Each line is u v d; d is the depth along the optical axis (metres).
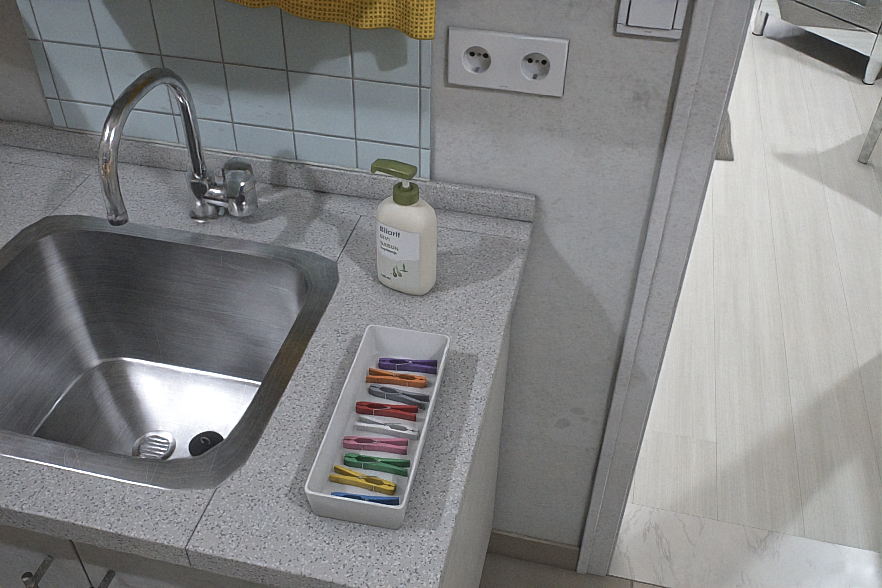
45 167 1.420
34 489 0.927
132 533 0.886
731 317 2.511
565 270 1.377
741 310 2.536
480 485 1.383
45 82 1.374
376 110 1.264
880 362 2.376
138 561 0.972
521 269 1.240
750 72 3.744
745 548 1.918
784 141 3.293
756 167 3.146
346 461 0.946
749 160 3.183
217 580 0.957
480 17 1.147
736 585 1.847
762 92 3.601
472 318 1.147
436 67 1.207
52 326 1.323
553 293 1.412
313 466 0.899
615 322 1.420
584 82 1.170
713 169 3.132
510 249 1.264
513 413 1.615
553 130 1.226
